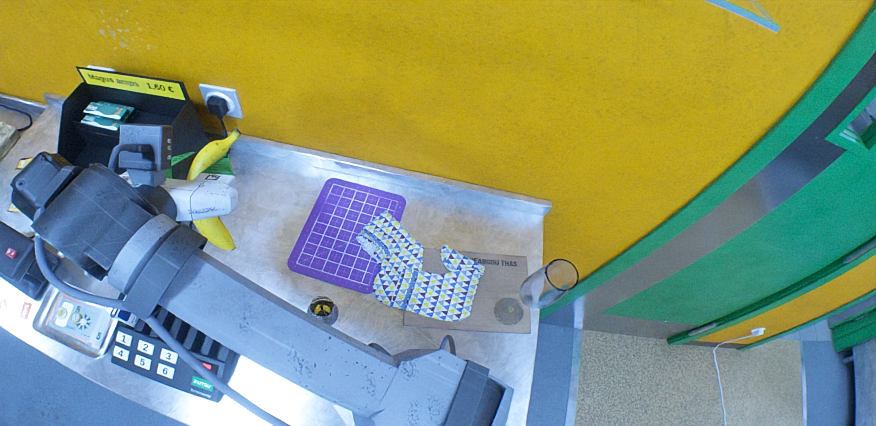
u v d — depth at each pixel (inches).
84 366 23.19
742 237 28.87
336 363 8.25
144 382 23.07
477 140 28.34
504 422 10.33
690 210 26.95
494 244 30.76
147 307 7.55
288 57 26.47
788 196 22.90
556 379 53.66
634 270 38.63
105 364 23.51
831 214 22.26
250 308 8.32
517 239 31.05
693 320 47.01
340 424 22.25
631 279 40.49
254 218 31.76
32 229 7.45
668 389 50.47
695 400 48.38
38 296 26.08
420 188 33.70
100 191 7.96
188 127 29.37
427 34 22.23
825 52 13.35
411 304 27.22
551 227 35.01
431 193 33.73
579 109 23.36
